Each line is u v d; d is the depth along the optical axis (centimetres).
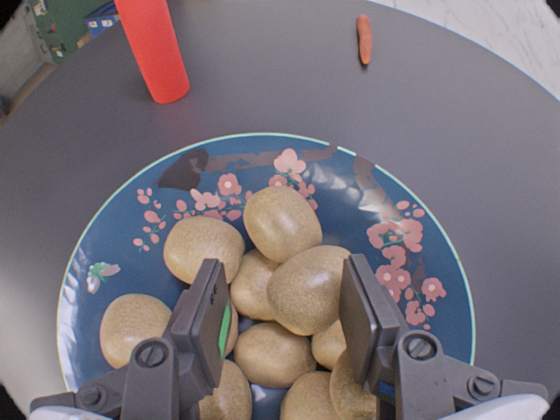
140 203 16.2
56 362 16.1
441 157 27.2
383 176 16.1
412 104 31.5
